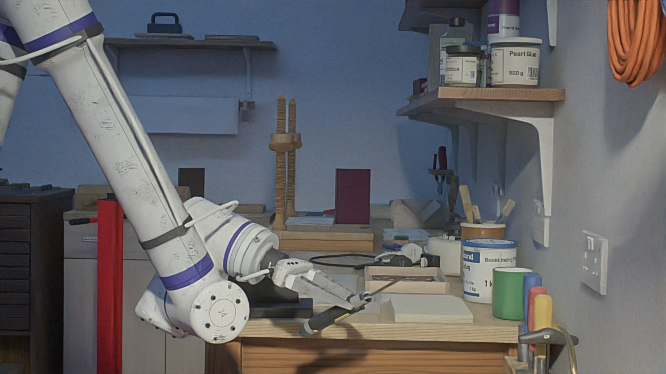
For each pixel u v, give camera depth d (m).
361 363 1.949
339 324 1.889
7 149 4.528
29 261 4.016
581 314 1.762
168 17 4.485
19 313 4.027
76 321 4.219
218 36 4.298
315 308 2.038
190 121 4.506
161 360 4.220
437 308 1.979
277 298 1.972
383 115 4.488
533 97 1.938
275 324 1.891
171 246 1.577
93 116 1.511
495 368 1.945
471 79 2.012
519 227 2.456
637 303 1.413
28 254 4.026
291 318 1.924
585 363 1.724
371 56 4.476
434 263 2.525
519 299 1.939
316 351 1.950
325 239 3.005
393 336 1.888
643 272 1.387
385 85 4.482
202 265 1.604
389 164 4.499
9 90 1.573
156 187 1.557
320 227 3.152
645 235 1.381
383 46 4.473
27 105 4.516
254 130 4.503
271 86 4.491
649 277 1.358
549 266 2.064
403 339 1.888
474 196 3.418
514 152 2.559
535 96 1.938
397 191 4.504
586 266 1.691
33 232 4.013
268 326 1.891
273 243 1.750
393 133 4.492
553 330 1.524
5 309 4.027
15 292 4.027
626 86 1.495
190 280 1.595
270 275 1.727
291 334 1.891
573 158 1.854
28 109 4.517
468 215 2.475
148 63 4.497
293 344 1.950
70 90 1.502
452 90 1.941
